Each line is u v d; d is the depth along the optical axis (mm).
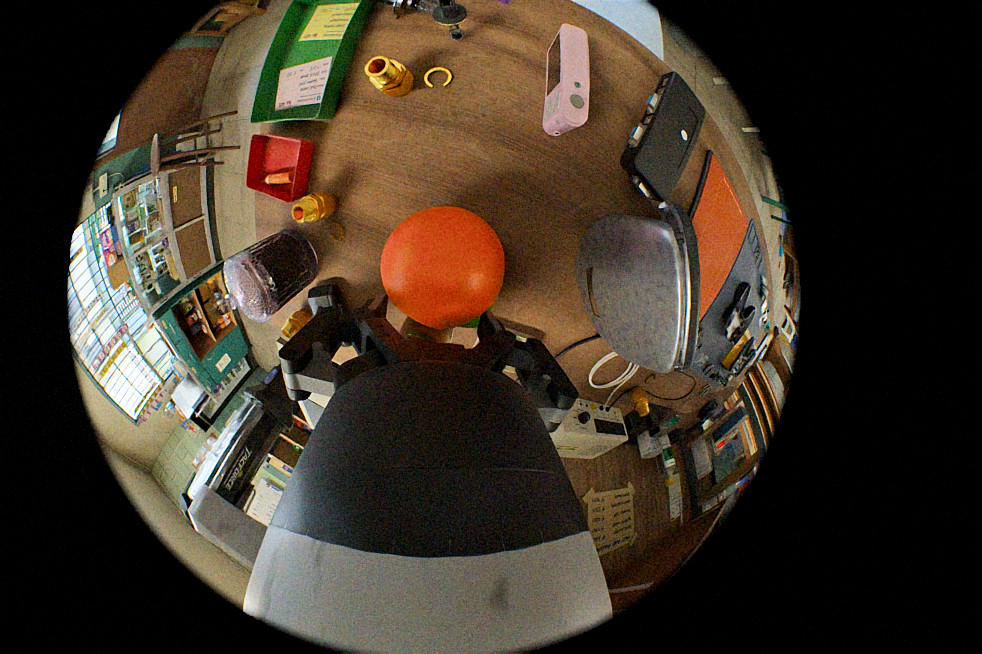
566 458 343
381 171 193
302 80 135
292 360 74
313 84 139
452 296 132
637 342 124
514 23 78
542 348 122
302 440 2010
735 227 78
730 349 156
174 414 1058
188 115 523
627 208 152
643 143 97
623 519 190
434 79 133
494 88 129
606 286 152
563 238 189
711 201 90
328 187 211
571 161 148
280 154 192
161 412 896
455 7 53
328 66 126
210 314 1529
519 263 215
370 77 104
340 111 160
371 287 273
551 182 165
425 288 130
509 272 223
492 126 150
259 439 138
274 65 110
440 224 132
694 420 302
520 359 130
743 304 99
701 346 181
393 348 85
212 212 1148
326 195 195
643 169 109
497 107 139
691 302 70
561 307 229
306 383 78
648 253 95
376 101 152
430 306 136
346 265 263
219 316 1670
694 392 244
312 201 182
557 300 226
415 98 146
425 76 130
